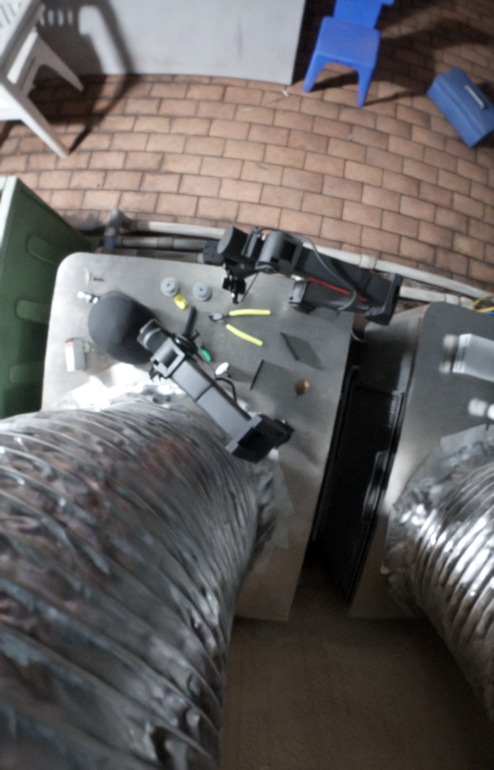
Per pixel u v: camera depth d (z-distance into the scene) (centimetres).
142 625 29.3
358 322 165.3
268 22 114.3
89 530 33.9
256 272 71.2
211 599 46.4
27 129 143.8
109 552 33.5
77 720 17.8
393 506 111.0
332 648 117.4
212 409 64.0
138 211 154.9
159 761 20.4
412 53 140.0
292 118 148.1
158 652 29.3
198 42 125.1
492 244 159.6
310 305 89.3
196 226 152.0
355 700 92.7
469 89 126.9
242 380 103.9
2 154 145.6
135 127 147.0
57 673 19.5
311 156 151.9
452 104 136.6
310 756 71.5
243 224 157.4
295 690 95.7
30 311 112.5
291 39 121.1
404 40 138.4
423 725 81.7
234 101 146.0
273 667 105.0
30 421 49.9
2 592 21.6
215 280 99.2
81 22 110.6
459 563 81.9
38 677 18.3
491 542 76.1
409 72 142.7
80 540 31.2
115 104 144.0
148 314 94.0
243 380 103.9
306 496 109.8
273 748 73.3
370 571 114.9
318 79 144.0
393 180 154.1
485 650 62.1
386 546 113.3
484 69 140.5
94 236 156.1
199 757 25.1
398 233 158.7
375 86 144.6
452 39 137.1
